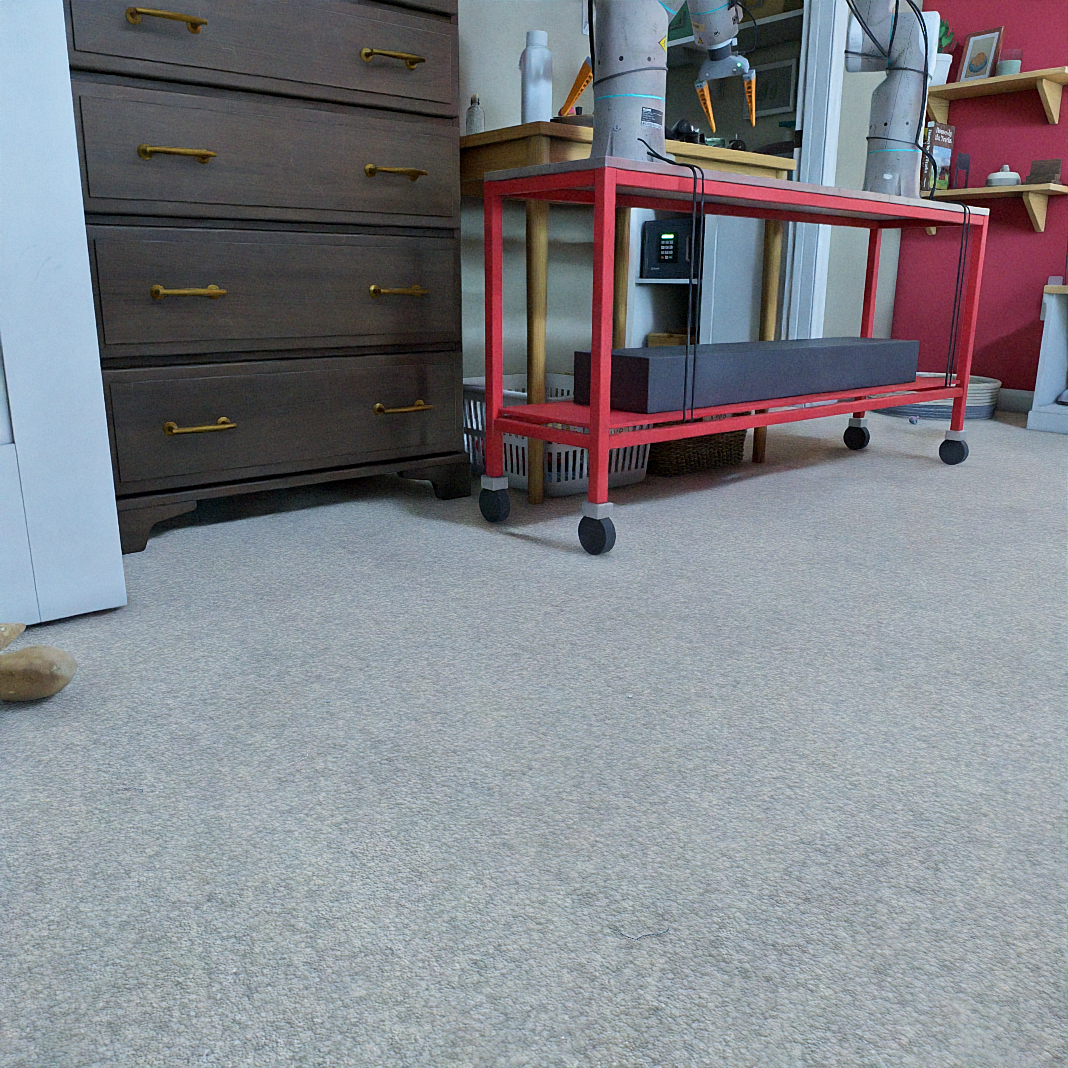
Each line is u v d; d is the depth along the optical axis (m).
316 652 1.144
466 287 2.395
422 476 1.897
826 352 1.978
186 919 0.661
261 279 1.586
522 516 1.819
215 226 1.539
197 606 1.302
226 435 1.604
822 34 3.146
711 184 1.557
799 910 0.677
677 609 1.306
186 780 0.847
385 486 2.076
